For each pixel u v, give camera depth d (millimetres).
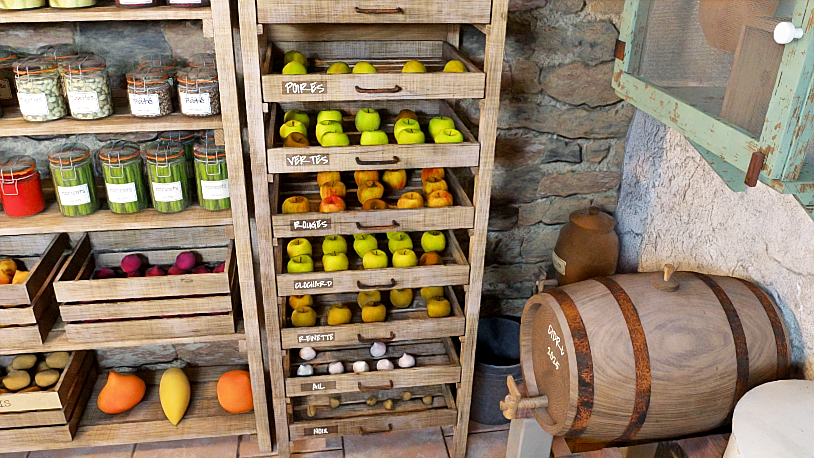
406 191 1798
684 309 1311
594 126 2072
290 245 1730
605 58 1977
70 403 1889
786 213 1404
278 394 1758
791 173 949
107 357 2161
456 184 1734
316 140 1657
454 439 1976
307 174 1846
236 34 1708
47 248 1803
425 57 1819
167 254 1975
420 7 1351
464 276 1683
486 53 1439
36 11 1364
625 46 1361
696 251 1759
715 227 1675
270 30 1737
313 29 1755
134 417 1988
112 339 1747
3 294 1631
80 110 1480
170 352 2198
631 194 2109
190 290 1717
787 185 945
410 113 1723
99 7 1432
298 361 1901
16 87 1593
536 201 2181
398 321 1724
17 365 1968
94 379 2115
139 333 1752
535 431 1710
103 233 1908
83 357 2025
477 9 1372
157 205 1633
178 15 1391
